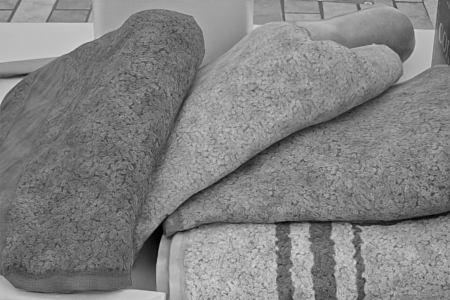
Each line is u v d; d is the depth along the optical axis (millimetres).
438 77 576
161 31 532
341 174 505
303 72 507
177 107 528
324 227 511
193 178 513
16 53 767
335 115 533
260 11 2705
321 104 516
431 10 2712
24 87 616
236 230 514
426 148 498
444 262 488
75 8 2741
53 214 503
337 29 676
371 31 692
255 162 528
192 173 513
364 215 502
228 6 641
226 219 513
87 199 499
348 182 502
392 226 509
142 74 519
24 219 504
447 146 494
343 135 528
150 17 537
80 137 516
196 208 517
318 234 506
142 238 521
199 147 516
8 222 505
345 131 531
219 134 514
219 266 498
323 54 509
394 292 489
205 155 513
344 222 514
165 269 506
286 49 511
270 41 522
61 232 497
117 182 494
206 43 644
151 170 508
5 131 583
